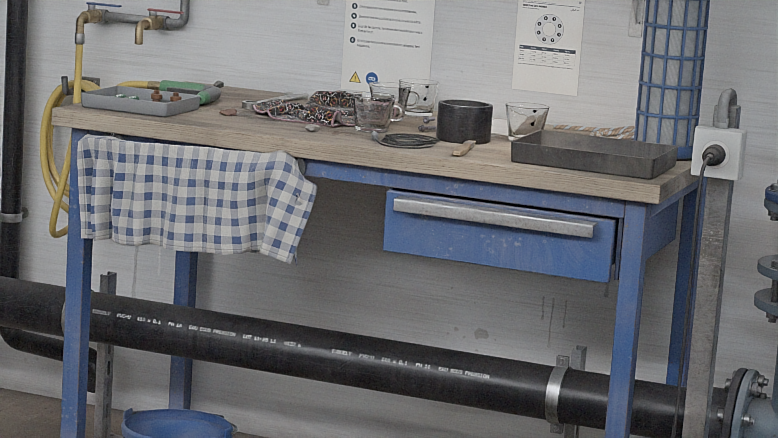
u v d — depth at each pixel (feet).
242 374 15.449
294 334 13.718
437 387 13.318
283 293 15.216
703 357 11.889
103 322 14.173
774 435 12.526
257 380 15.409
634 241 12.142
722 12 13.683
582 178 12.098
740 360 14.005
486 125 13.029
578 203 12.234
